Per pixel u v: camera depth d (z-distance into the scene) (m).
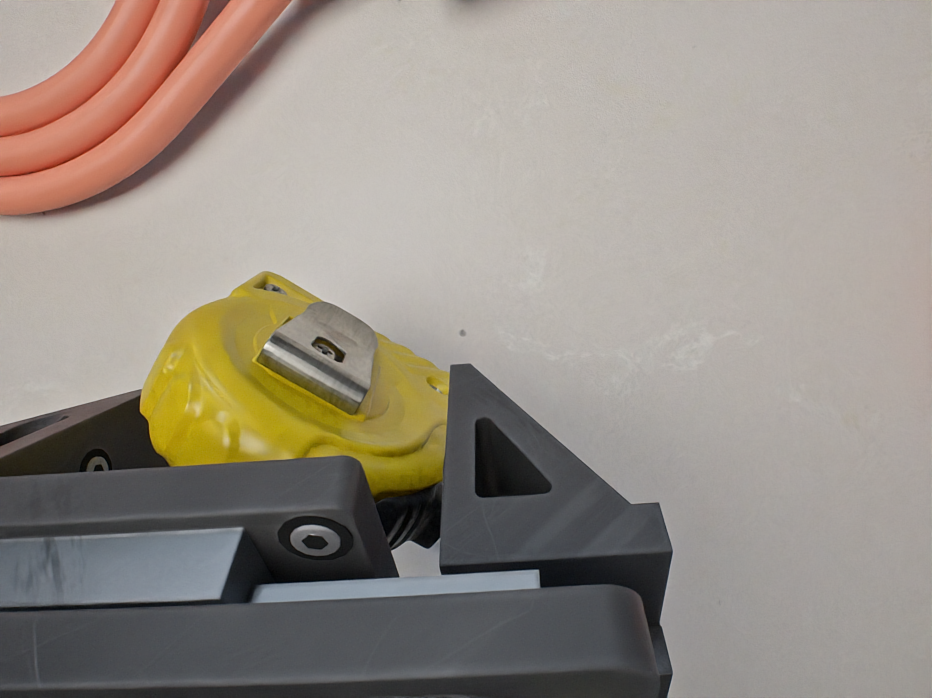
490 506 0.089
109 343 0.214
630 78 0.197
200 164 0.206
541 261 0.205
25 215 0.211
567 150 0.200
